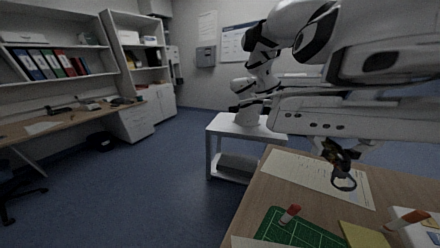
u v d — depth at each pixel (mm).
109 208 1156
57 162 1814
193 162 1597
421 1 130
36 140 1635
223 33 2081
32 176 1602
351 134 194
